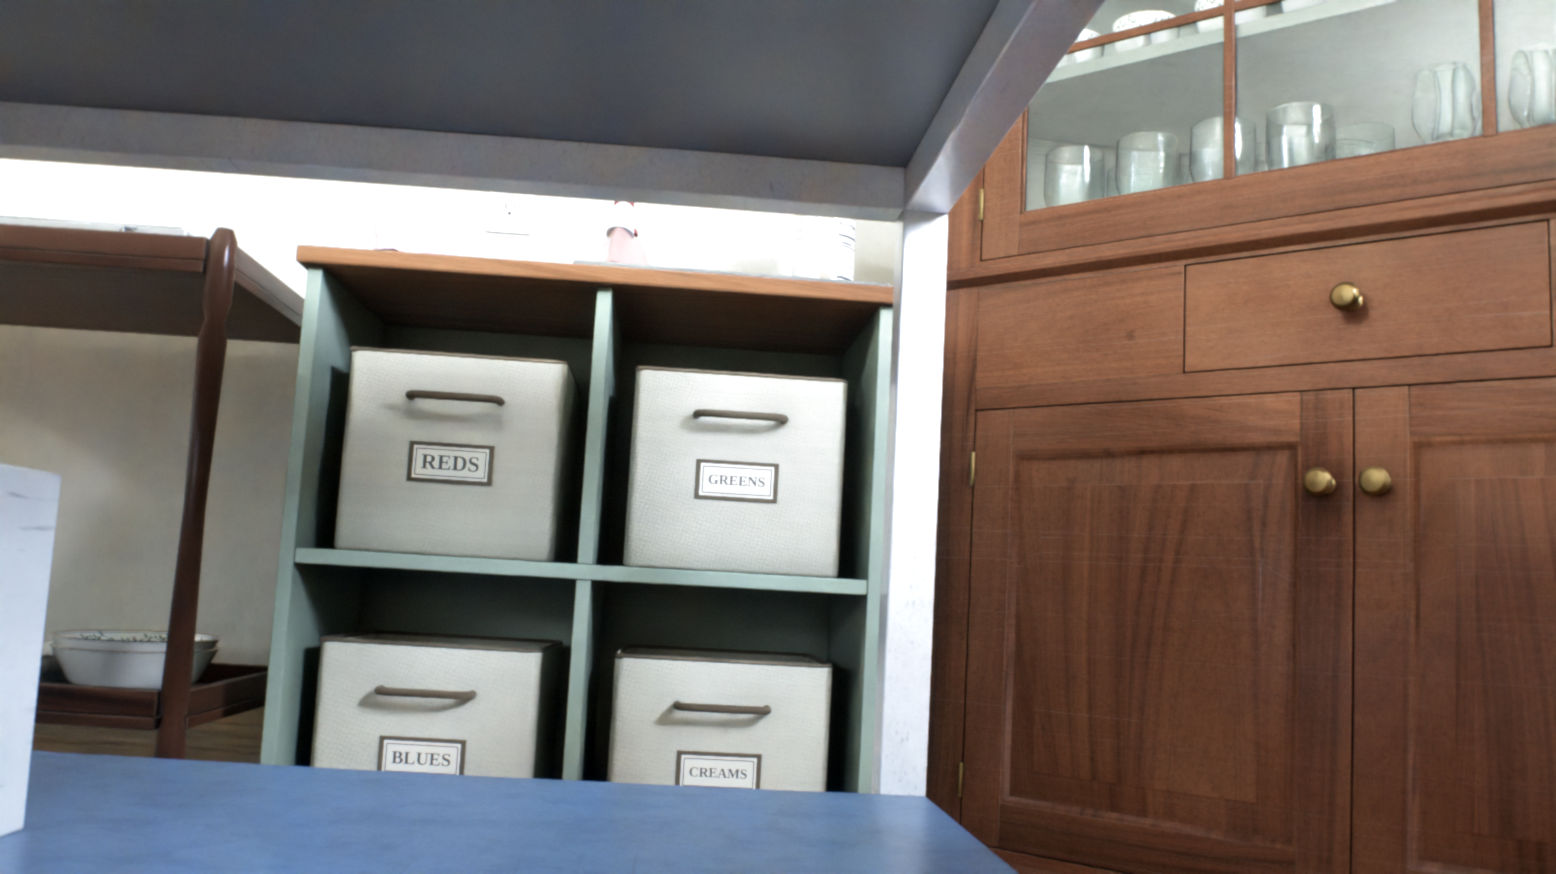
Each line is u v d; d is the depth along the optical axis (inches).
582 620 59.03
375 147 47.51
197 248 56.20
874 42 38.14
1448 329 53.24
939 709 67.23
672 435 62.19
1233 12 61.44
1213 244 60.01
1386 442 54.32
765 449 62.43
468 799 40.21
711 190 48.35
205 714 56.89
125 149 46.75
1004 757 64.49
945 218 48.97
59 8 38.35
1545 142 51.61
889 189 48.92
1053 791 62.66
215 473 73.36
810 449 62.59
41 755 43.10
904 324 48.35
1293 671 55.90
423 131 47.73
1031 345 66.42
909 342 48.28
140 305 64.07
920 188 46.15
